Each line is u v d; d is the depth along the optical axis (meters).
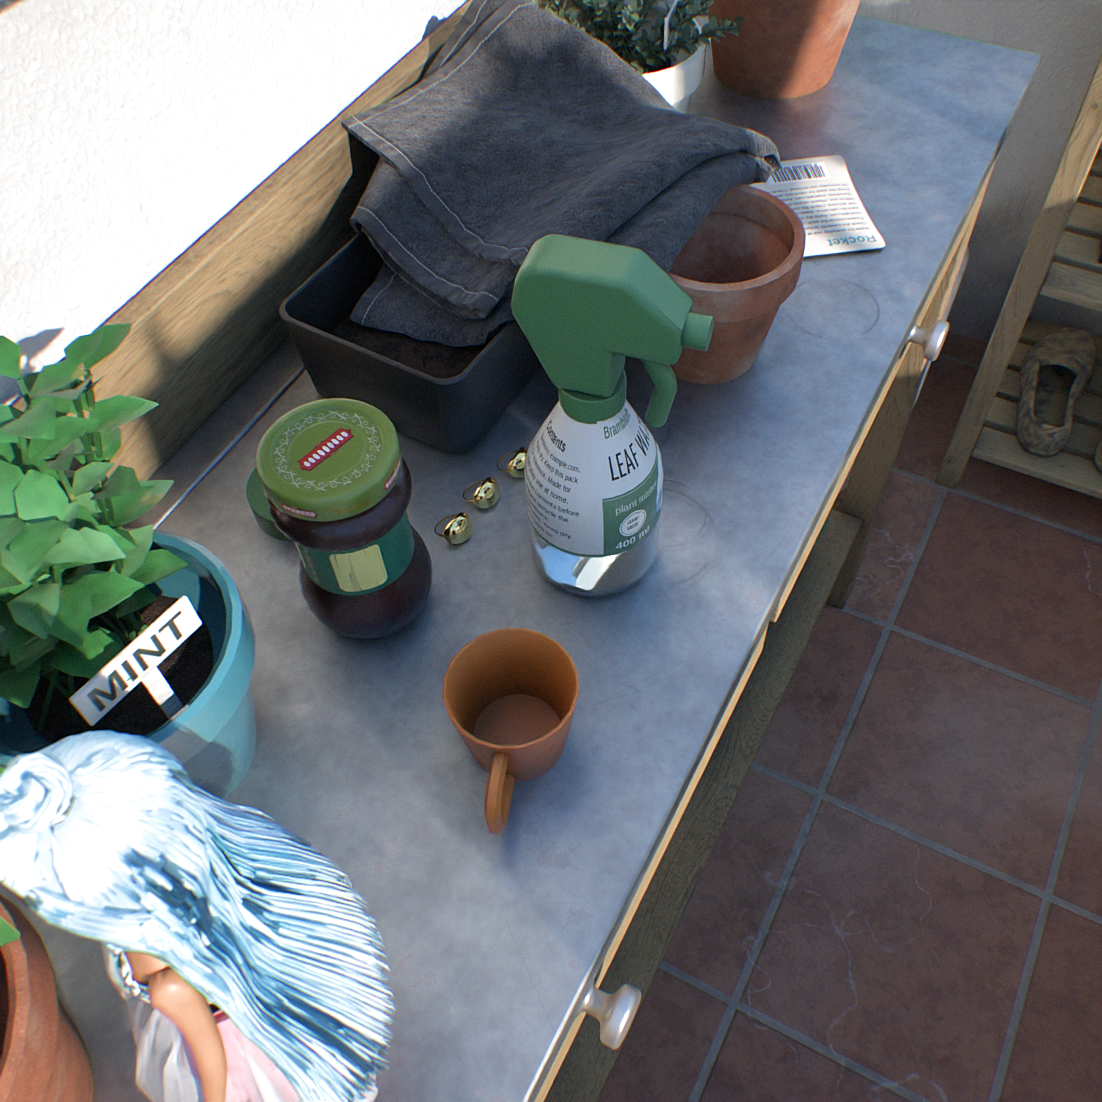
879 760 1.451
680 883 1.141
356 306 0.700
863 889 1.347
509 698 0.576
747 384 0.714
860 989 1.276
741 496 0.657
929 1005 1.263
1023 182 1.679
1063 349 1.702
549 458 0.548
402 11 0.785
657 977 1.293
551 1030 0.478
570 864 0.523
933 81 0.924
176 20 0.604
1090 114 1.203
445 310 0.695
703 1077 1.226
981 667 1.530
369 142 0.717
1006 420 1.678
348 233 0.778
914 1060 1.228
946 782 1.428
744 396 0.708
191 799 0.267
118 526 0.481
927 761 1.447
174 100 0.624
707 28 0.747
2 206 0.549
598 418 0.523
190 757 0.470
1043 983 1.273
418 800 0.546
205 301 0.669
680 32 0.754
